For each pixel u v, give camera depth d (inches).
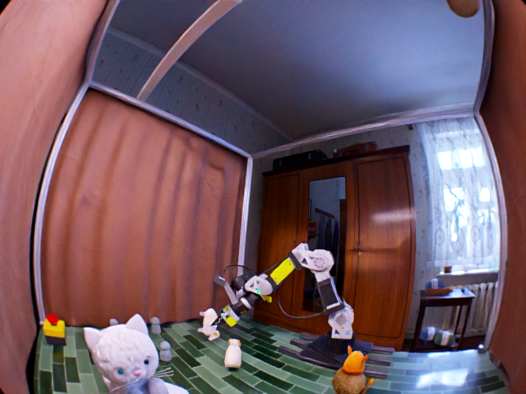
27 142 7.34
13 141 4.64
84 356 9.57
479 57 27.13
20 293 6.41
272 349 21.90
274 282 23.50
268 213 85.86
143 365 7.19
